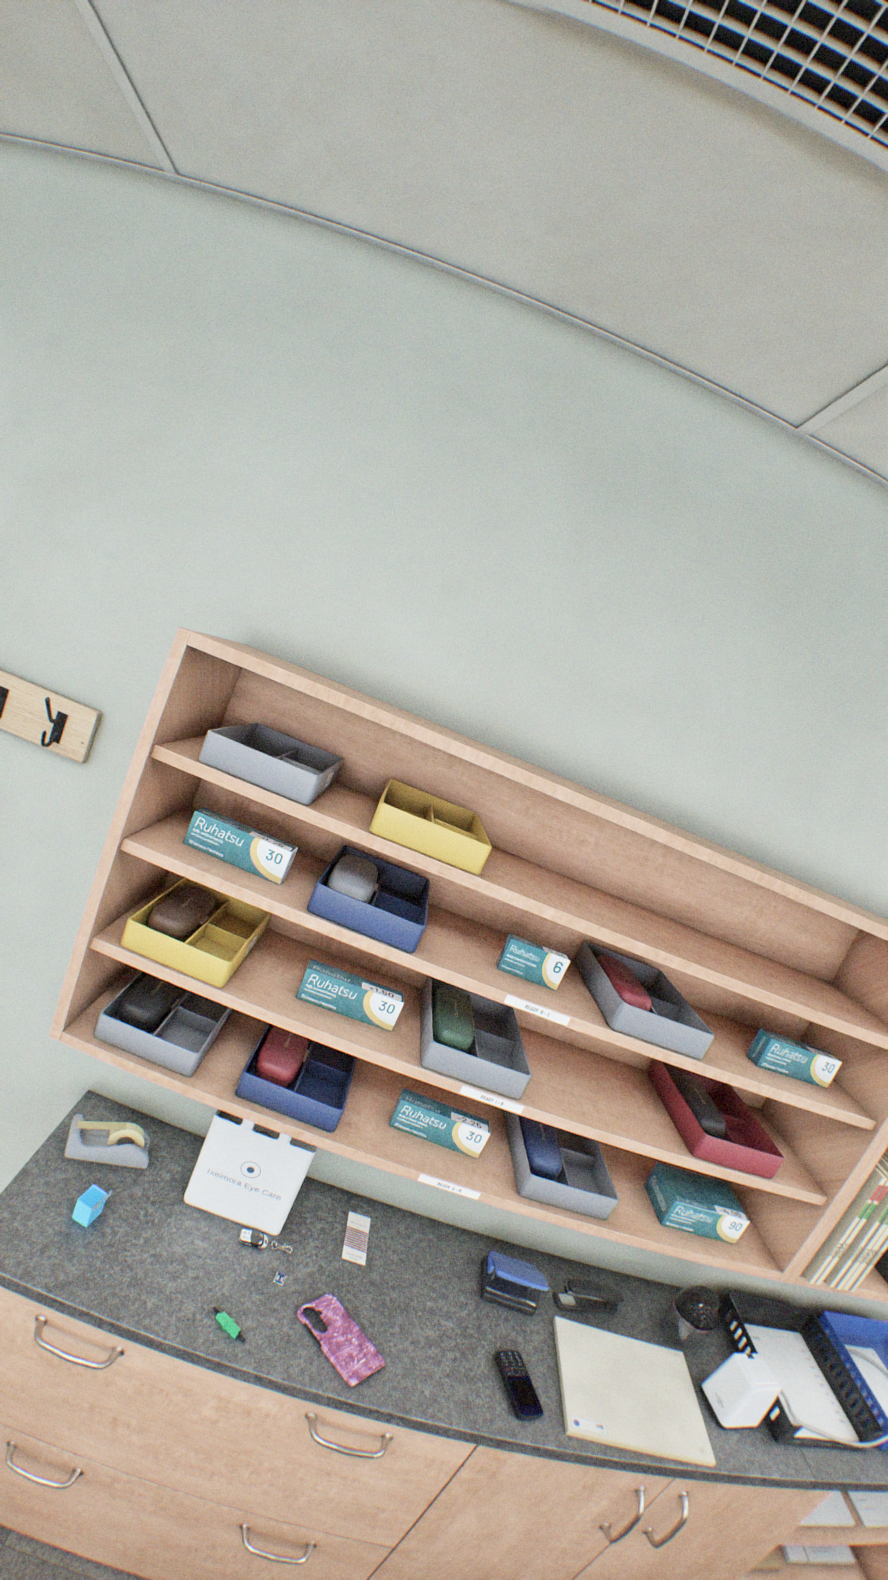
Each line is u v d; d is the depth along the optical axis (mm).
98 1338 847
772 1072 1012
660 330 966
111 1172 1082
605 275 890
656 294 885
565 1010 937
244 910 1155
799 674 1139
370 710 844
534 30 530
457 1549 938
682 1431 952
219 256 1017
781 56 455
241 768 870
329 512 1091
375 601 1115
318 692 840
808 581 1114
